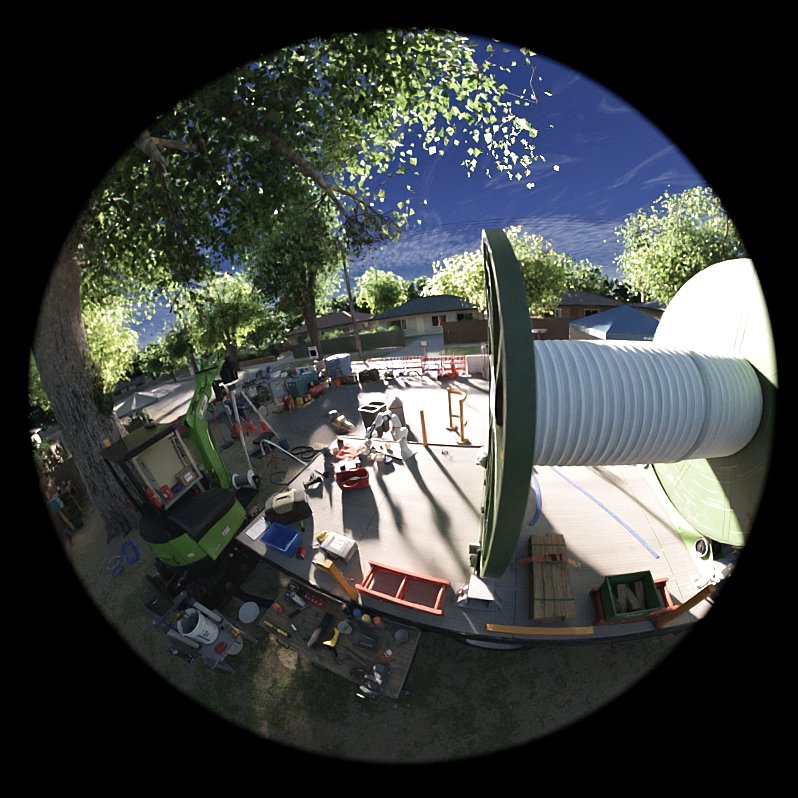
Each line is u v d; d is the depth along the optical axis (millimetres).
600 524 1549
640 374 904
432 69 1525
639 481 1793
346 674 919
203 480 2942
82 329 2134
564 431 1070
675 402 787
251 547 1866
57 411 1647
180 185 2104
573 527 1633
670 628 494
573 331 7257
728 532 556
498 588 1325
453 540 1848
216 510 2144
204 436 2923
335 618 1356
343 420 6024
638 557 1102
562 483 2173
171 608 969
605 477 2040
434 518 2130
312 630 1241
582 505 1820
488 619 1123
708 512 810
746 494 495
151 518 1778
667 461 964
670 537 1083
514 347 530
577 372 1052
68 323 1715
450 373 9286
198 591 1598
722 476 753
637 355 962
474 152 2963
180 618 994
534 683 930
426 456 3151
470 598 1301
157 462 1942
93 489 2157
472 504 2216
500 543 591
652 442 884
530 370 510
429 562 1672
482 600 1265
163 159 1100
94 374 2506
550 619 944
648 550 1105
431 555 1736
